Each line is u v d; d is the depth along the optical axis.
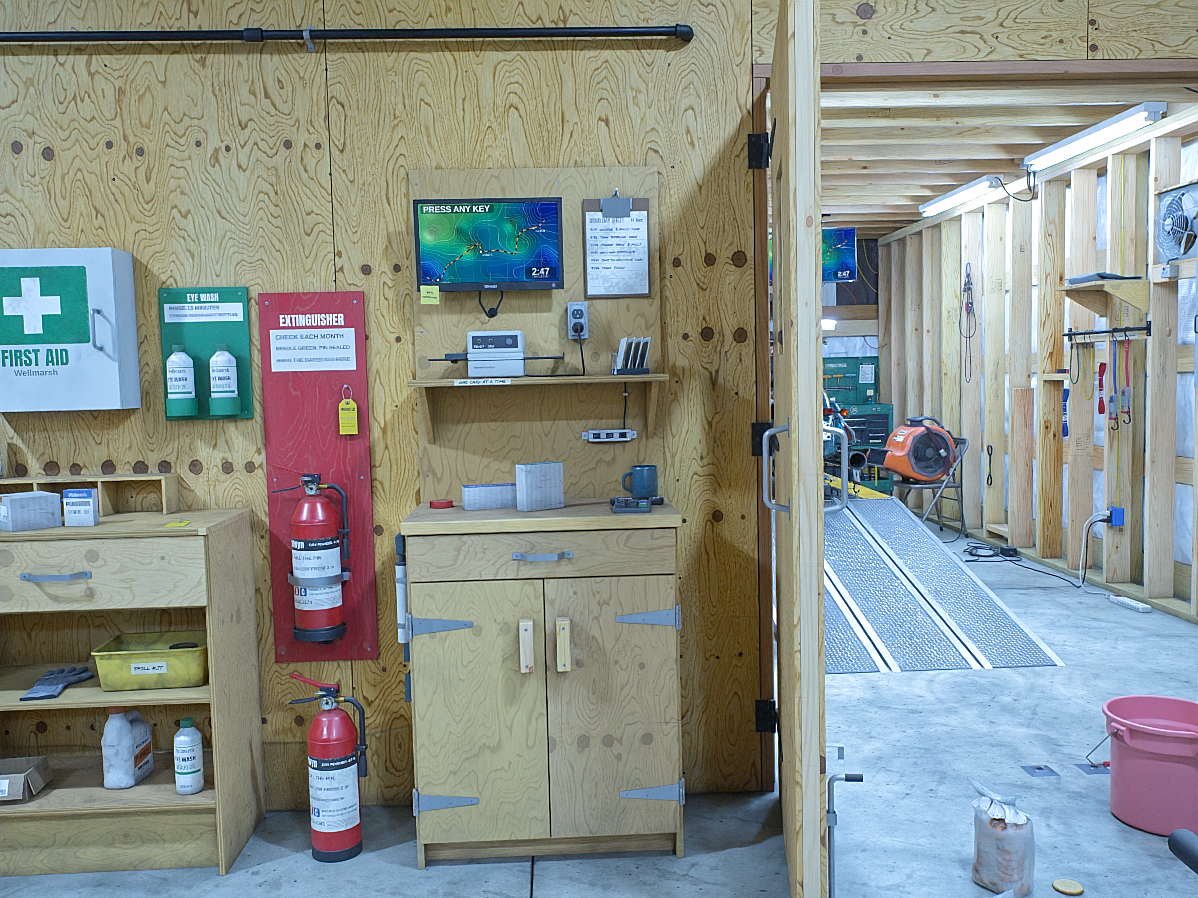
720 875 2.640
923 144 5.639
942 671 4.354
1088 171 6.075
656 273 3.010
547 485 2.810
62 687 2.746
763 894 2.540
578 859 2.746
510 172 2.970
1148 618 5.169
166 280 2.961
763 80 2.996
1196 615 5.031
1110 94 4.829
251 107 2.937
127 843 2.740
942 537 7.749
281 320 2.971
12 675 2.908
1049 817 2.933
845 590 5.155
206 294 2.958
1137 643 4.716
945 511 8.262
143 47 2.912
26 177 2.923
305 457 3.003
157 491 3.003
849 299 9.839
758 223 3.026
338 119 2.950
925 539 5.815
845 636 4.677
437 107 2.960
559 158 2.986
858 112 5.185
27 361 2.823
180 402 2.896
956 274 8.128
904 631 4.718
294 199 2.961
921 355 8.983
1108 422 5.774
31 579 2.579
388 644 3.066
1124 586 5.740
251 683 2.973
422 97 2.956
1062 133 5.646
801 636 2.144
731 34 2.982
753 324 3.046
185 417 2.981
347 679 3.068
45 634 3.019
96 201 2.937
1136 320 5.881
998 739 3.551
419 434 3.013
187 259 2.959
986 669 4.368
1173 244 5.076
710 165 3.006
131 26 2.906
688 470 3.068
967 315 7.692
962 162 6.444
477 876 2.666
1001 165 6.457
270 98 2.937
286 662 3.056
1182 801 2.770
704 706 3.123
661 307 3.030
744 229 3.024
